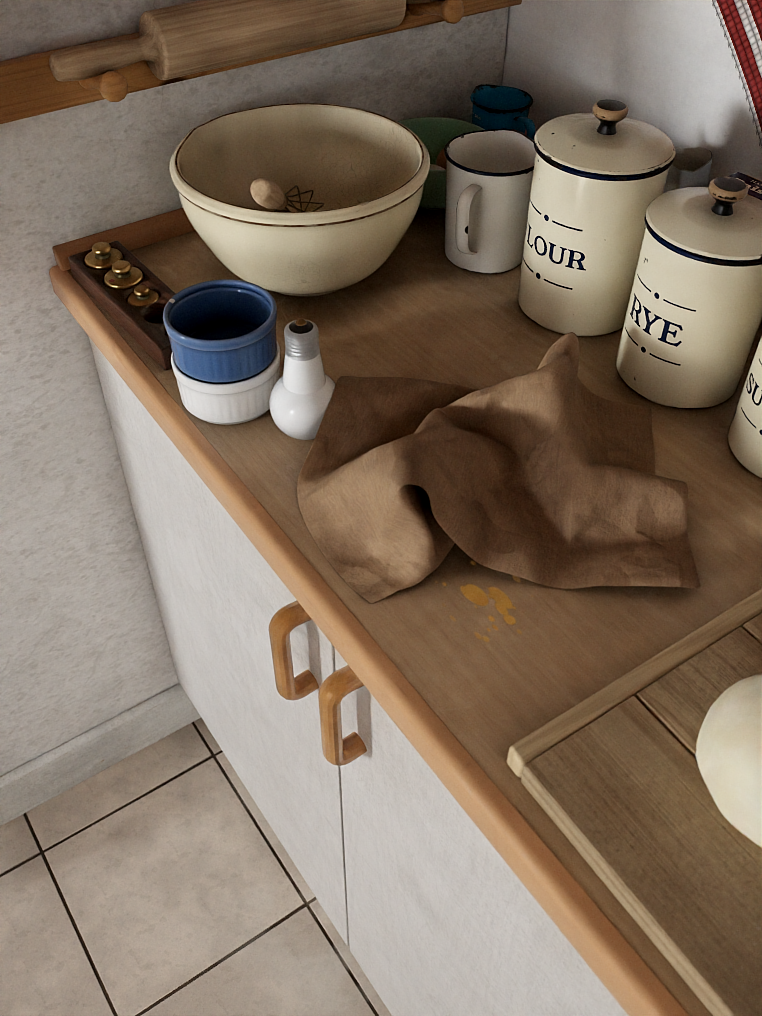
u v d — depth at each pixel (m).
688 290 0.734
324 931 1.362
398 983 1.042
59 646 1.322
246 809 1.496
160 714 1.538
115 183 0.957
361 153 0.979
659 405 0.817
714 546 0.699
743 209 0.740
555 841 0.534
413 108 1.121
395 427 0.773
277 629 0.735
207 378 0.753
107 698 1.456
